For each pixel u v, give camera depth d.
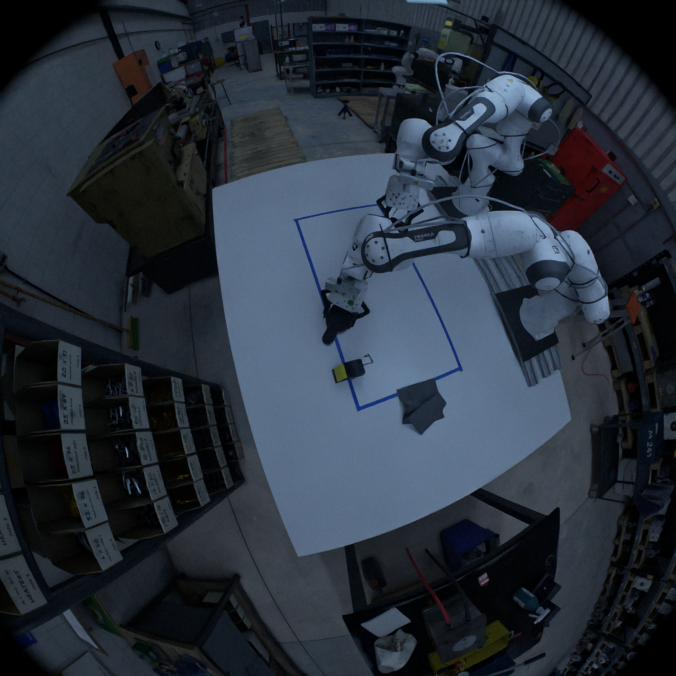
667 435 0.745
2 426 0.265
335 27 1.351
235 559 1.358
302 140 2.335
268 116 2.425
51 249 0.842
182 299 1.805
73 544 0.281
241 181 0.982
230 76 3.656
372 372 0.780
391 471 0.711
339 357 0.789
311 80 2.483
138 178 0.741
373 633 0.554
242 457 1.477
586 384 1.684
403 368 0.784
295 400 0.757
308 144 2.307
